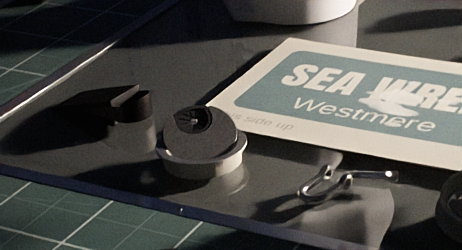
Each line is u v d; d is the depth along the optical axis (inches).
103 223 45.03
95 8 64.99
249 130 50.71
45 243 44.07
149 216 45.25
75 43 60.81
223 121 48.99
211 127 48.81
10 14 65.10
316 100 52.83
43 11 65.14
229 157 47.19
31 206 46.54
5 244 44.21
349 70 55.37
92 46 60.31
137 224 44.80
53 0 66.54
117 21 63.07
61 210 46.11
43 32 62.44
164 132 48.66
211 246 43.09
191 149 48.16
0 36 62.37
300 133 50.17
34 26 63.28
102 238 44.10
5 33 62.70
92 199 46.69
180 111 49.31
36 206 46.52
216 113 49.23
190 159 47.87
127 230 44.47
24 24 63.64
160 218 45.06
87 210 45.97
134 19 63.15
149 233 44.17
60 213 45.91
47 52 60.03
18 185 48.10
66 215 45.75
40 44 61.03
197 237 43.69
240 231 43.85
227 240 43.37
